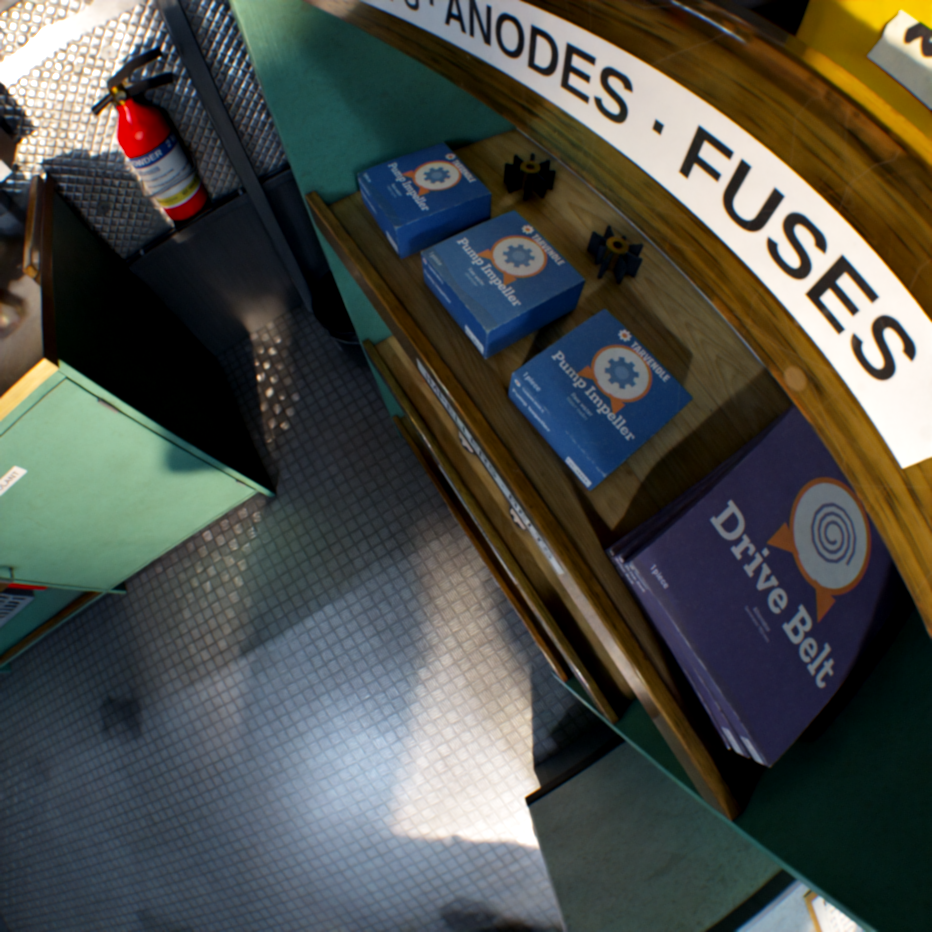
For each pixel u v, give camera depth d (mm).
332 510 1304
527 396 388
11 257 548
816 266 58
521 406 416
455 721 1106
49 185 636
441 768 1065
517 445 416
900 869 118
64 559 881
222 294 1287
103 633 1201
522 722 1097
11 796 983
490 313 404
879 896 114
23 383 467
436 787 1048
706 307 457
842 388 65
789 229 59
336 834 1006
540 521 359
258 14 276
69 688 1139
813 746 277
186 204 806
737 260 74
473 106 499
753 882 300
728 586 304
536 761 1059
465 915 907
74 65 506
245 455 1234
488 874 953
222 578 1252
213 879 942
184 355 1133
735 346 440
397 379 845
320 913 913
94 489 772
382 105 437
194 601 1232
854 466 70
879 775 191
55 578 915
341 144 458
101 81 571
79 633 1201
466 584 1223
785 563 305
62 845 938
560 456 409
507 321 401
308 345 1483
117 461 757
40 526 735
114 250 920
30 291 510
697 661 292
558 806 742
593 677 666
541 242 429
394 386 801
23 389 473
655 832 500
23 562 776
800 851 188
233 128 815
